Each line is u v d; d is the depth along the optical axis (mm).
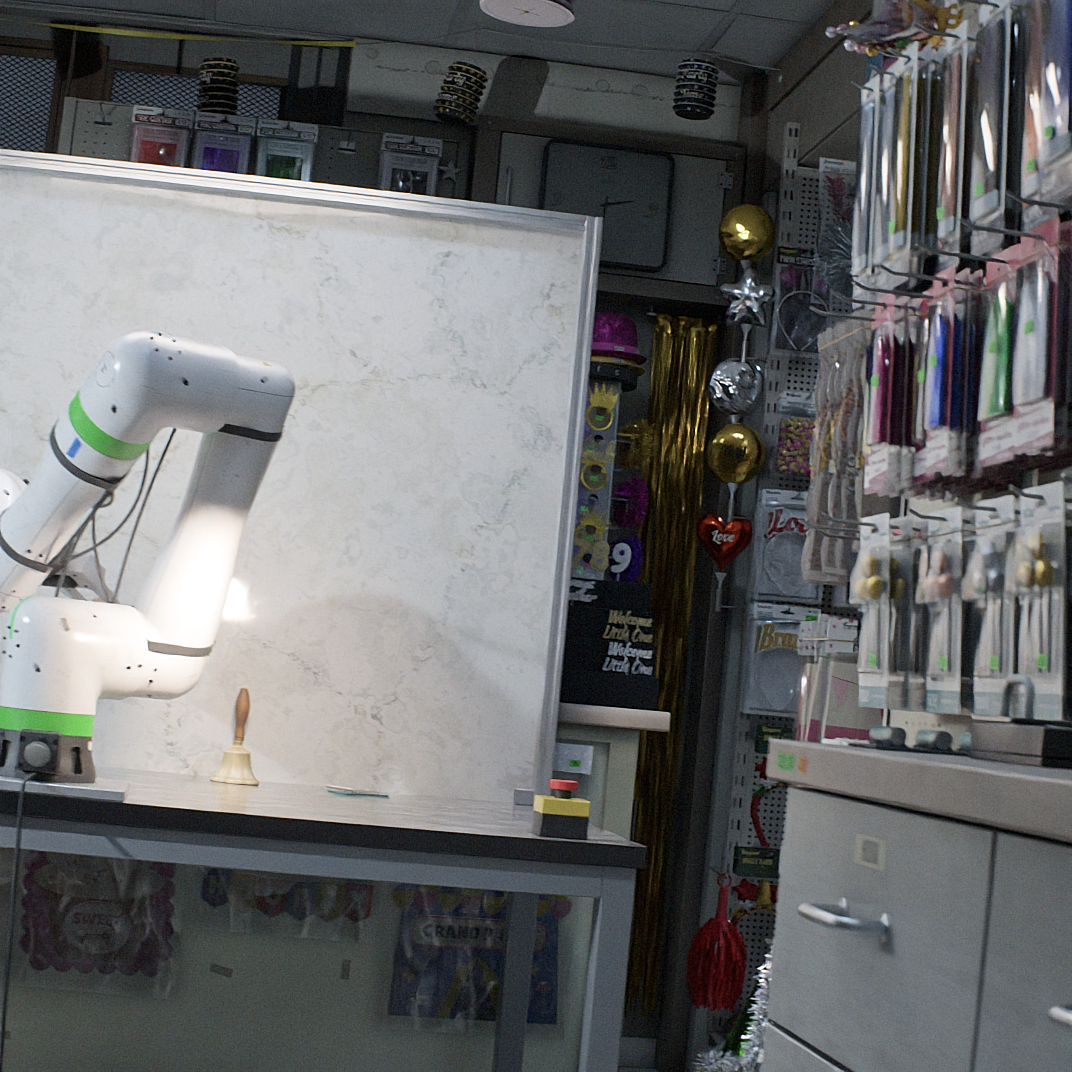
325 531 3797
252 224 3801
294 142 5159
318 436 3803
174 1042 3798
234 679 3759
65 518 3022
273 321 3800
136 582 3740
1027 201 1874
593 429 4979
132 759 3724
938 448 2238
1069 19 1960
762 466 4962
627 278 5324
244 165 5139
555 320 3881
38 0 5273
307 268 3814
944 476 2336
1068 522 2189
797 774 1558
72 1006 3775
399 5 5108
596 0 4941
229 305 3788
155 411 2881
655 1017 5385
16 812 2865
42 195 3744
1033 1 2147
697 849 5269
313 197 3791
